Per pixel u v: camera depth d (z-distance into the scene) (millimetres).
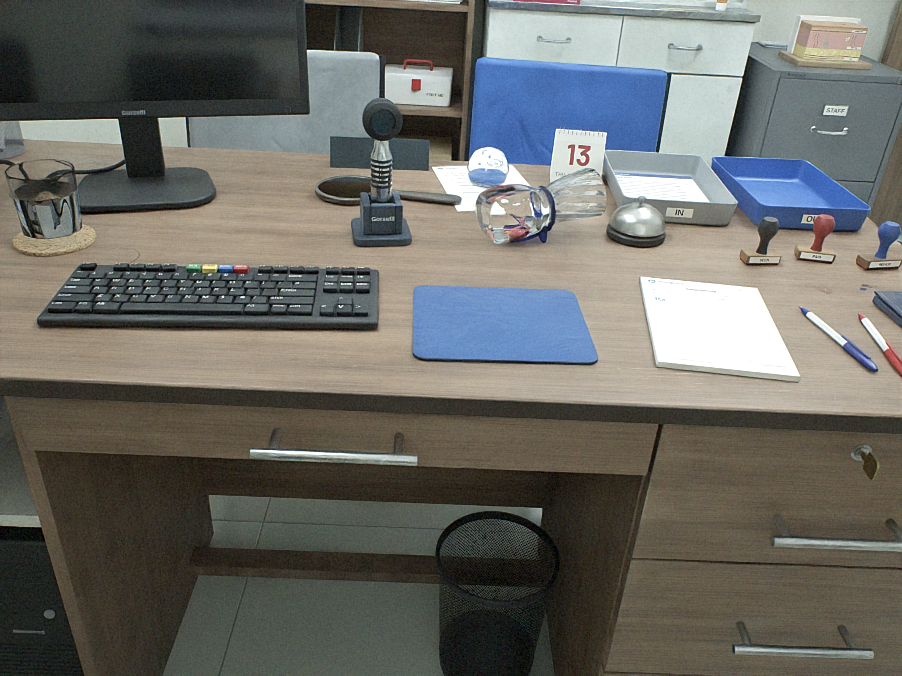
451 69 2951
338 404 771
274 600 1470
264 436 821
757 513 875
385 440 823
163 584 1306
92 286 891
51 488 896
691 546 901
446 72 2900
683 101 2694
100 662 1058
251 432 818
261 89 1156
